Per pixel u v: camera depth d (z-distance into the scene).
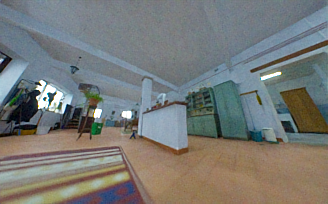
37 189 0.486
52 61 2.945
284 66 1.901
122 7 1.618
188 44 2.536
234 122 2.298
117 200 0.466
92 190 0.526
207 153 1.310
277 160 0.908
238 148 1.463
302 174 0.632
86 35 2.154
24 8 1.481
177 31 2.147
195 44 2.524
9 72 1.926
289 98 3.167
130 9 1.660
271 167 0.776
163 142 1.704
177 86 5.605
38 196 0.439
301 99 2.901
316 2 1.399
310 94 2.935
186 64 3.477
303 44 1.635
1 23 1.491
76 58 3.031
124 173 0.756
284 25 1.841
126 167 0.870
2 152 0.979
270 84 3.945
